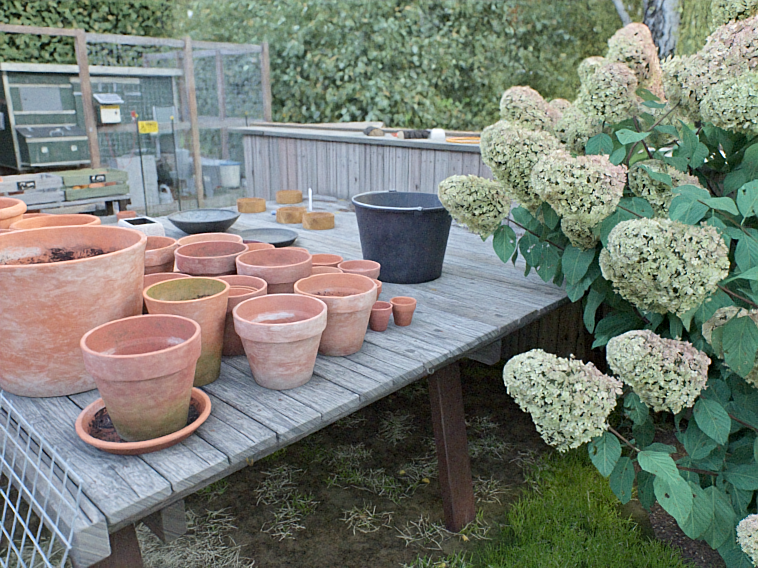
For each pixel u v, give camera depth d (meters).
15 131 7.284
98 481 0.987
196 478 1.018
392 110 7.431
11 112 7.213
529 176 1.599
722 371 1.590
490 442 2.405
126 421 1.053
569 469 2.208
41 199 4.001
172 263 1.764
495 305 1.824
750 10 1.767
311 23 7.345
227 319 1.408
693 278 1.220
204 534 1.893
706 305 1.406
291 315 1.399
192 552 1.816
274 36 8.476
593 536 1.870
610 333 1.782
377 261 2.019
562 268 1.721
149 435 1.070
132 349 1.162
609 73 1.595
